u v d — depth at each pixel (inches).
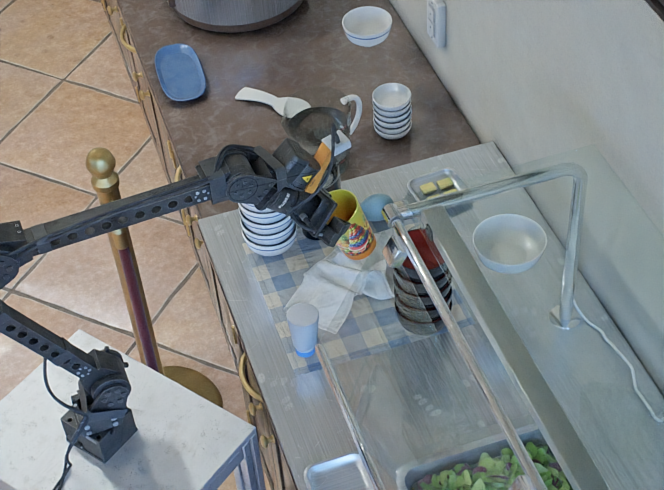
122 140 170.16
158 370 129.82
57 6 192.28
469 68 116.69
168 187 80.79
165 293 150.40
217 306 138.74
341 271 103.47
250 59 129.62
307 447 93.12
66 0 193.25
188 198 81.67
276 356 99.23
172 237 156.86
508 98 109.02
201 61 129.83
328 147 83.72
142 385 97.25
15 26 189.26
